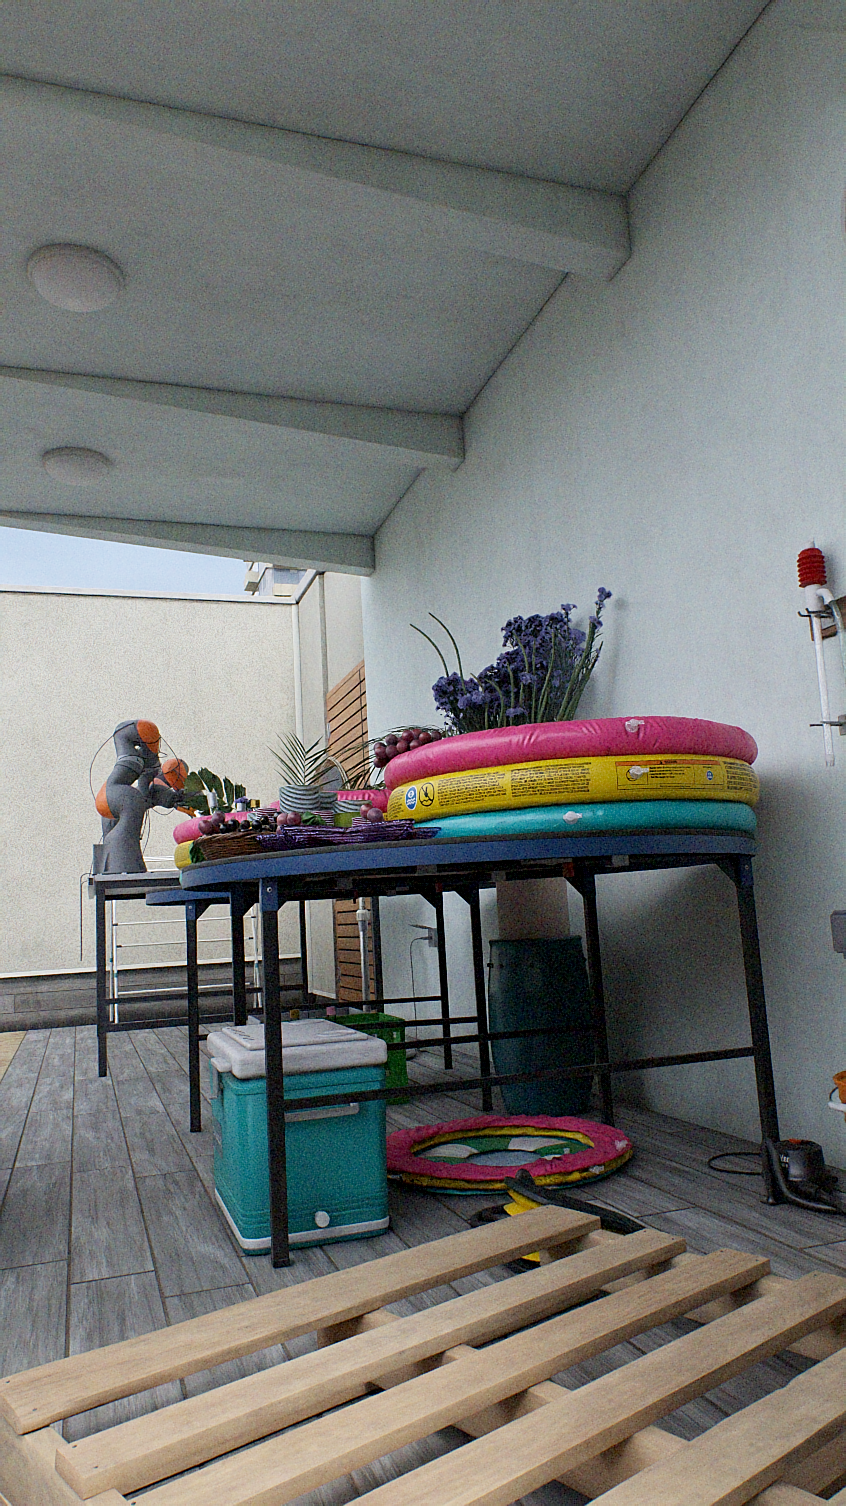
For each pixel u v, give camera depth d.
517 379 3.899
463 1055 4.386
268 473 4.911
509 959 3.061
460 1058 4.301
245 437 4.535
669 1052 2.914
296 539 5.639
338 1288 1.366
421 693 5.001
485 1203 2.150
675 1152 2.492
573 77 2.666
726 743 2.078
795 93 2.389
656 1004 2.979
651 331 2.991
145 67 2.560
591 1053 3.049
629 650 3.117
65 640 7.190
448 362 4.013
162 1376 1.143
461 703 3.153
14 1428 1.060
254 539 5.562
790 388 2.410
